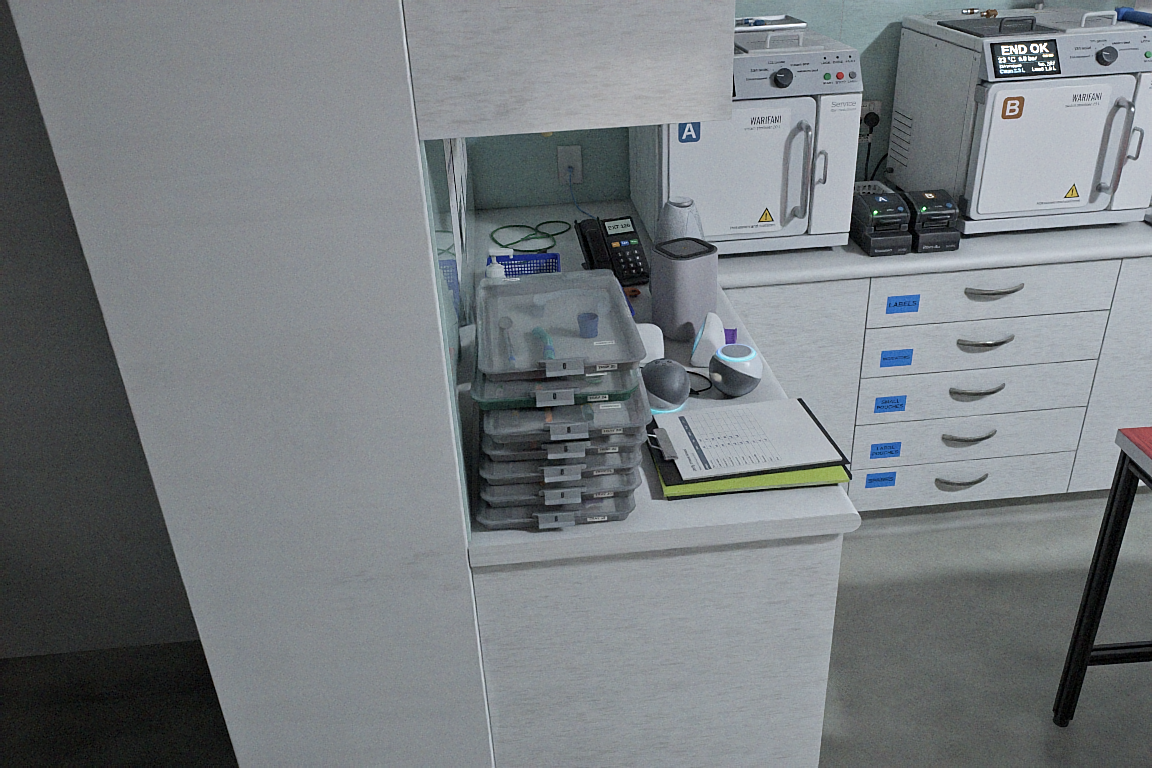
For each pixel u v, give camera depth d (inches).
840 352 97.09
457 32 42.67
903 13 107.50
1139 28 90.71
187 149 43.78
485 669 60.87
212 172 44.36
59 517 85.01
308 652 58.23
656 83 44.47
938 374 99.33
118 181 44.17
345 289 47.59
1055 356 99.56
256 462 51.74
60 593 88.83
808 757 67.37
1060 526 110.93
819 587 60.12
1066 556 106.12
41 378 78.70
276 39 41.93
